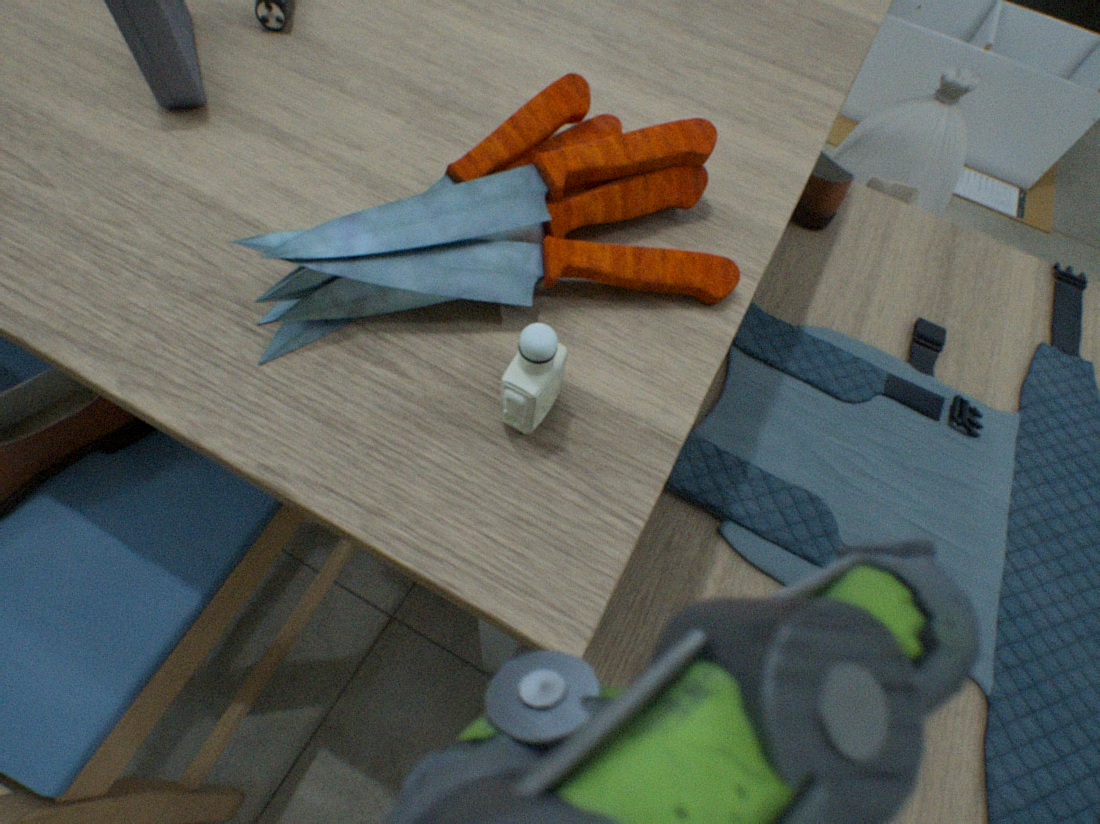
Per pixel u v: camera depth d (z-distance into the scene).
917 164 1.260
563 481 0.280
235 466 0.266
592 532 0.268
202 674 0.859
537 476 0.279
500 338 0.318
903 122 1.251
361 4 0.469
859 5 0.572
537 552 0.261
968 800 0.491
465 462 0.279
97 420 0.507
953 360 0.741
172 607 0.488
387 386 0.294
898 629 0.056
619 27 0.498
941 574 0.060
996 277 0.832
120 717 0.457
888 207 0.884
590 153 0.328
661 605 0.543
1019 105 1.581
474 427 0.289
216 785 0.746
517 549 0.260
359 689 0.873
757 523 0.583
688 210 0.389
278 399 0.284
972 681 0.541
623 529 0.271
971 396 0.715
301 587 0.936
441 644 0.918
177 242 0.325
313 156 0.373
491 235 0.318
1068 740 0.517
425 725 0.860
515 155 0.354
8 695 0.445
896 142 1.264
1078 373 0.746
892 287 0.796
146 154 0.356
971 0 1.731
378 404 0.289
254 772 0.808
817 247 0.820
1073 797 0.496
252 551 0.549
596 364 0.317
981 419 0.691
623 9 0.514
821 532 0.585
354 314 0.298
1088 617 0.579
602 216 0.342
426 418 0.288
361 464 0.272
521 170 0.322
